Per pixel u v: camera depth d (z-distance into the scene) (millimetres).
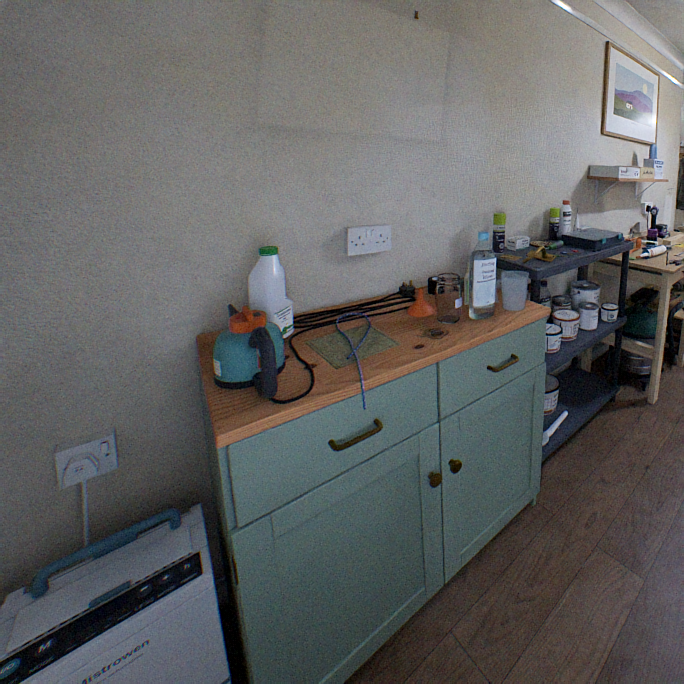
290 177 905
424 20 1209
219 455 476
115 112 608
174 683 452
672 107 3235
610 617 836
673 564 989
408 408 749
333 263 1014
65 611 406
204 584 495
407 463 754
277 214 882
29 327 519
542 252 1401
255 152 830
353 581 641
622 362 2097
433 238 1314
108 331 609
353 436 644
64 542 541
